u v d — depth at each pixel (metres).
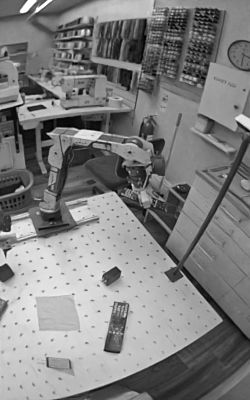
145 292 0.821
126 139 0.697
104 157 1.954
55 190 0.848
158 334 0.684
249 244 1.097
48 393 0.437
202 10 1.051
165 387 0.977
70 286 0.799
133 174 0.722
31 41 3.578
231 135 1.513
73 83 2.000
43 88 3.138
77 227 1.030
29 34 3.392
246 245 1.117
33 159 2.729
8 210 1.974
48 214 0.942
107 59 2.449
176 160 2.137
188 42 1.395
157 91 2.000
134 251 0.969
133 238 1.024
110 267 0.892
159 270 0.907
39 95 2.844
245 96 1.135
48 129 2.846
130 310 0.754
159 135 2.221
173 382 1.009
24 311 0.678
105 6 1.988
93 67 2.761
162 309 0.768
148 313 0.751
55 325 0.659
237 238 1.165
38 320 0.653
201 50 1.295
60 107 2.204
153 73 1.837
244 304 1.197
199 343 1.263
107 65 2.422
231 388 0.802
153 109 2.152
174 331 0.696
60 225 0.981
